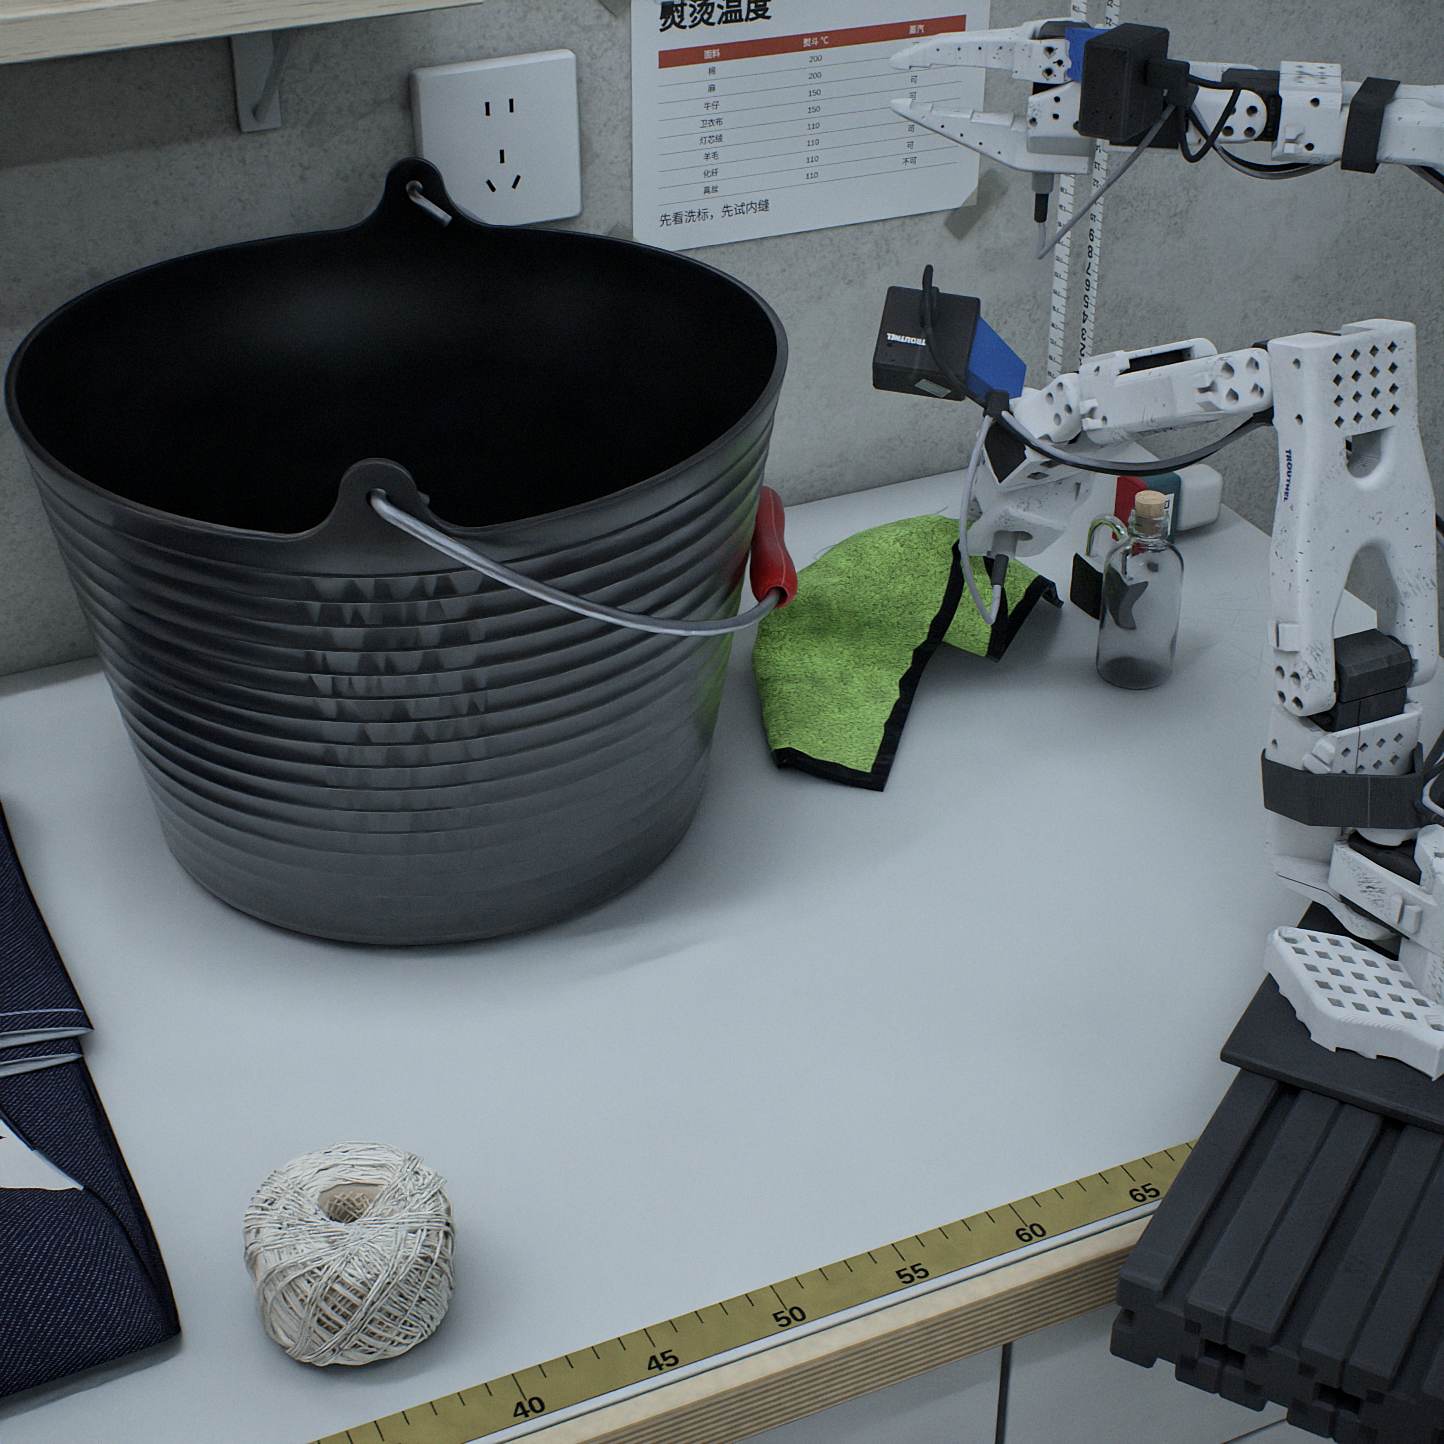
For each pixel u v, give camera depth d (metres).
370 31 1.174
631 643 0.979
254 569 0.912
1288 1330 0.818
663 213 1.288
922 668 1.222
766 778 1.168
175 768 1.022
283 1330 0.841
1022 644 1.277
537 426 1.206
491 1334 0.862
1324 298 1.516
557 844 1.026
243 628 0.935
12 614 1.241
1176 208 1.433
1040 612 1.306
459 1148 0.946
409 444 1.216
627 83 1.244
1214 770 1.173
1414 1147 0.884
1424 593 0.918
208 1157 0.942
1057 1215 0.912
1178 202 1.432
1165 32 1.074
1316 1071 0.911
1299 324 1.518
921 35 1.302
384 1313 0.831
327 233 1.169
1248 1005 0.946
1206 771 1.172
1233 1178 0.881
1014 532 1.108
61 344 1.073
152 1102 0.969
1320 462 0.884
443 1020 1.013
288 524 1.207
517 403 1.205
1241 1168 0.885
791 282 1.344
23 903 1.060
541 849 1.023
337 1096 0.972
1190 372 0.933
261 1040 1.002
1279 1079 0.915
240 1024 1.011
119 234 1.169
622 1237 0.904
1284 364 0.885
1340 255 1.505
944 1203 0.919
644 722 1.017
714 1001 1.023
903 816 1.140
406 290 1.189
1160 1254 0.838
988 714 1.218
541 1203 0.919
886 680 1.219
